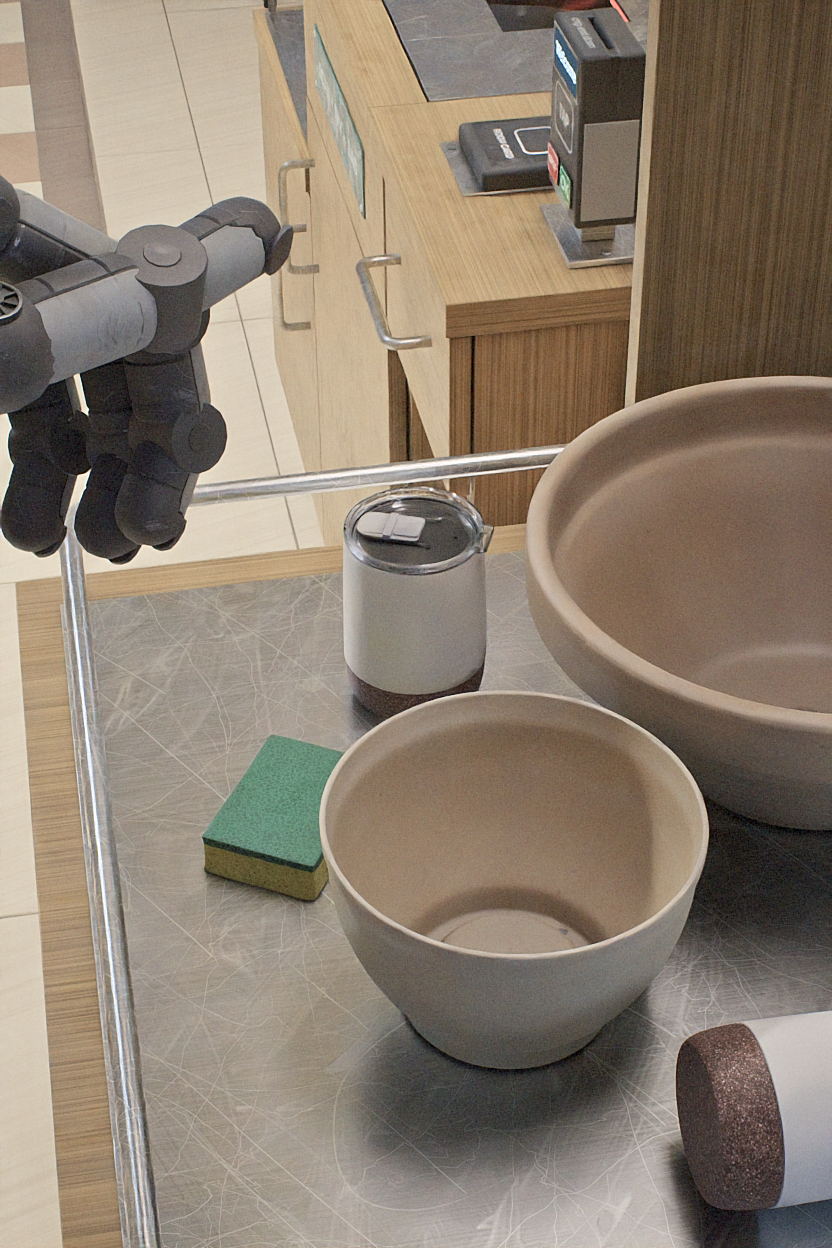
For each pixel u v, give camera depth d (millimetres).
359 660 1107
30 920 2409
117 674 1155
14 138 3946
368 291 1826
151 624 1189
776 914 1013
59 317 673
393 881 982
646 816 966
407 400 2072
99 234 717
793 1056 851
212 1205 887
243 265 714
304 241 2585
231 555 2941
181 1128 918
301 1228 878
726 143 1141
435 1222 880
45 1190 2124
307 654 1167
